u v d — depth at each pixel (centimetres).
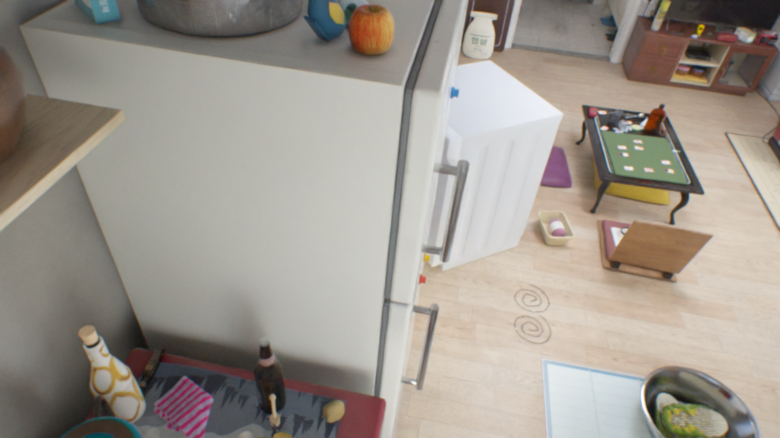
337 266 110.1
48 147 72.5
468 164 93.0
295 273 114.0
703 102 460.9
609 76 487.4
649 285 291.6
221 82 86.3
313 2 84.3
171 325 136.3
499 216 279.9
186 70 86.0
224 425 114.8
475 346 252.9
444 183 245.4
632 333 265.8
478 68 280.7
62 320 116.8
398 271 107.9
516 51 515.2
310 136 90.0
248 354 138.7
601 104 445.6
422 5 106.9
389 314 117.8
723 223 337.1
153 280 125.1
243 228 107.8
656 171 320.6
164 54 84.9
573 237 303.4
